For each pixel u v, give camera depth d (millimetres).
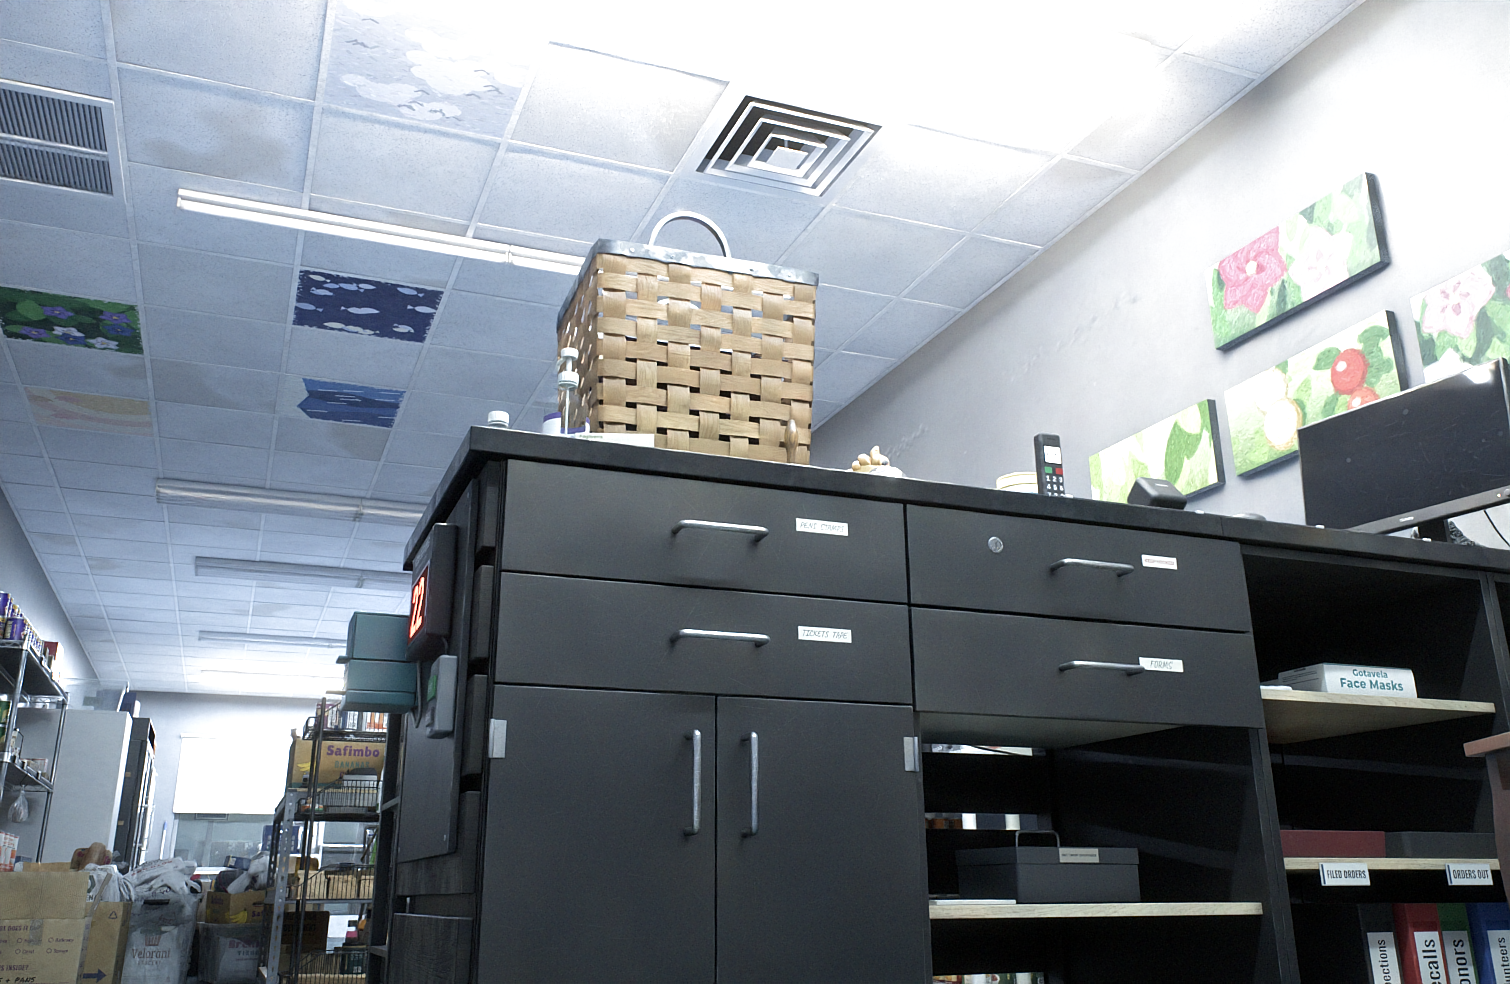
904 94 4153
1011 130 4350
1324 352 3667
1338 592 2559
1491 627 2433
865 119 4275
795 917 1745
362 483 7996
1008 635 2009
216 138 4362
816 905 1761
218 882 7456
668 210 4853
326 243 5076
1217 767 2206
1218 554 2217
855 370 6326
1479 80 3326
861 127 4315
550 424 2042
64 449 7361
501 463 1809
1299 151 3899
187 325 5785
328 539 9229
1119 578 2123
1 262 5202
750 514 1909
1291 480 3775
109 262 5208
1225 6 3752
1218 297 4111
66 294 5478
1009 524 2075
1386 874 2582
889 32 3854
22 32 3828
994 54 3956
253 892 7396
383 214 4864
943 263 5264
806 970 1728
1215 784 2206
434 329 5834
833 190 4704
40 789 7390
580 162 4525
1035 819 4768
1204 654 2139
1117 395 4601
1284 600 2626
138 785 11280
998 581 2033
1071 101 4189
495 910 1607
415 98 4154
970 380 5588
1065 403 4897
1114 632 2085
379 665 2079
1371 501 2832
